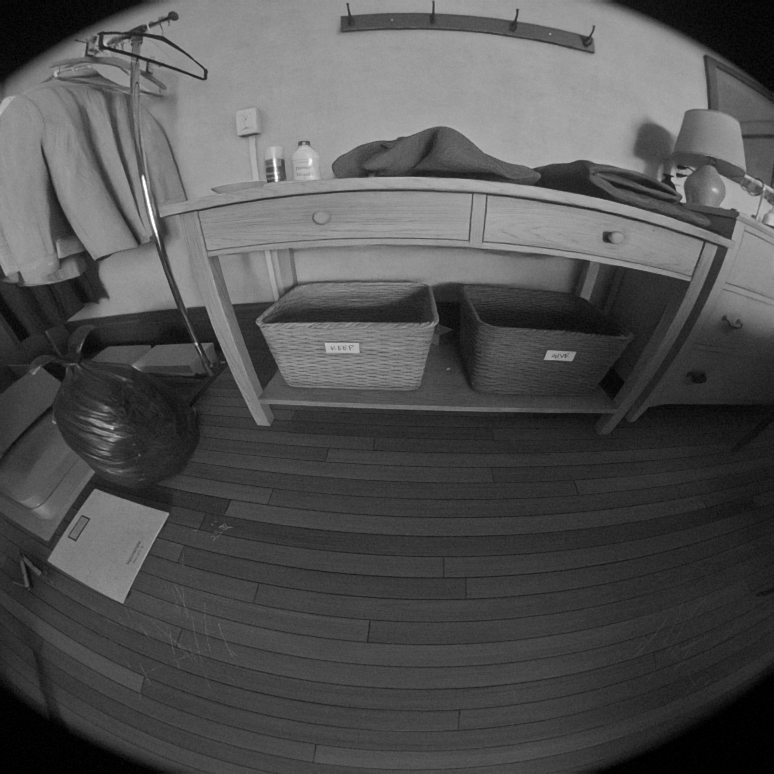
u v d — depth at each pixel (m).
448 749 0.161
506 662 0.328
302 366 0.802
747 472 0.598
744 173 0.318
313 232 0.489
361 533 0.614
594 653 0.303
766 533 0.393
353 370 0.802
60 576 0.398
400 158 0.423
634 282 0.826
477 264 1.005
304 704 0.260
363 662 0.351
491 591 0.474
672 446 0.759
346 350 0.734
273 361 1.253
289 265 0.976
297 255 1.029
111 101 0.320
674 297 0.510
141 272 1.079
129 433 0.544
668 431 0.819
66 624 0.291
